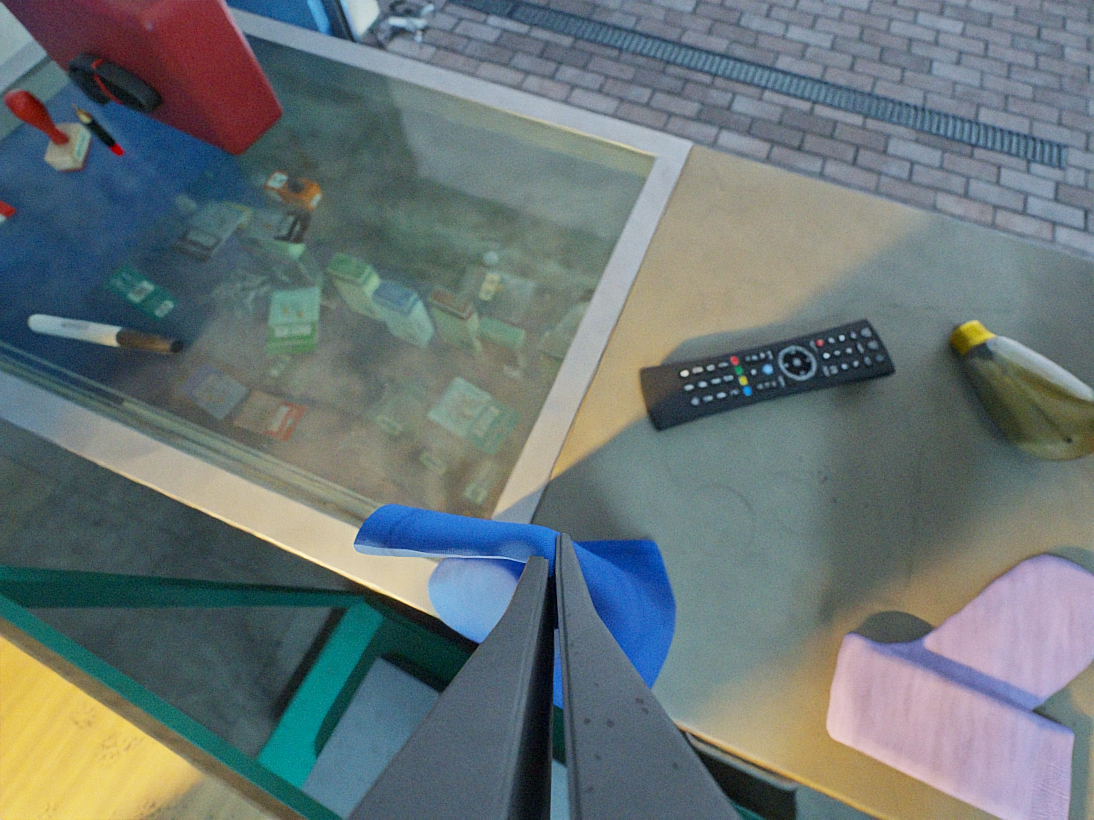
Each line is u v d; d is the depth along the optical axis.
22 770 0.284
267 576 1.237
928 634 0.346
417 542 0.110
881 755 0.311
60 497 1.305
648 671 0.245
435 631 1.194
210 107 0.455
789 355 0.405
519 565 0.177
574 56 1.974
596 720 0.065
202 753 0.298
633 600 0.189
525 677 0.074
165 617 1.200
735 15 2.080
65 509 1.293
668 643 0.284
